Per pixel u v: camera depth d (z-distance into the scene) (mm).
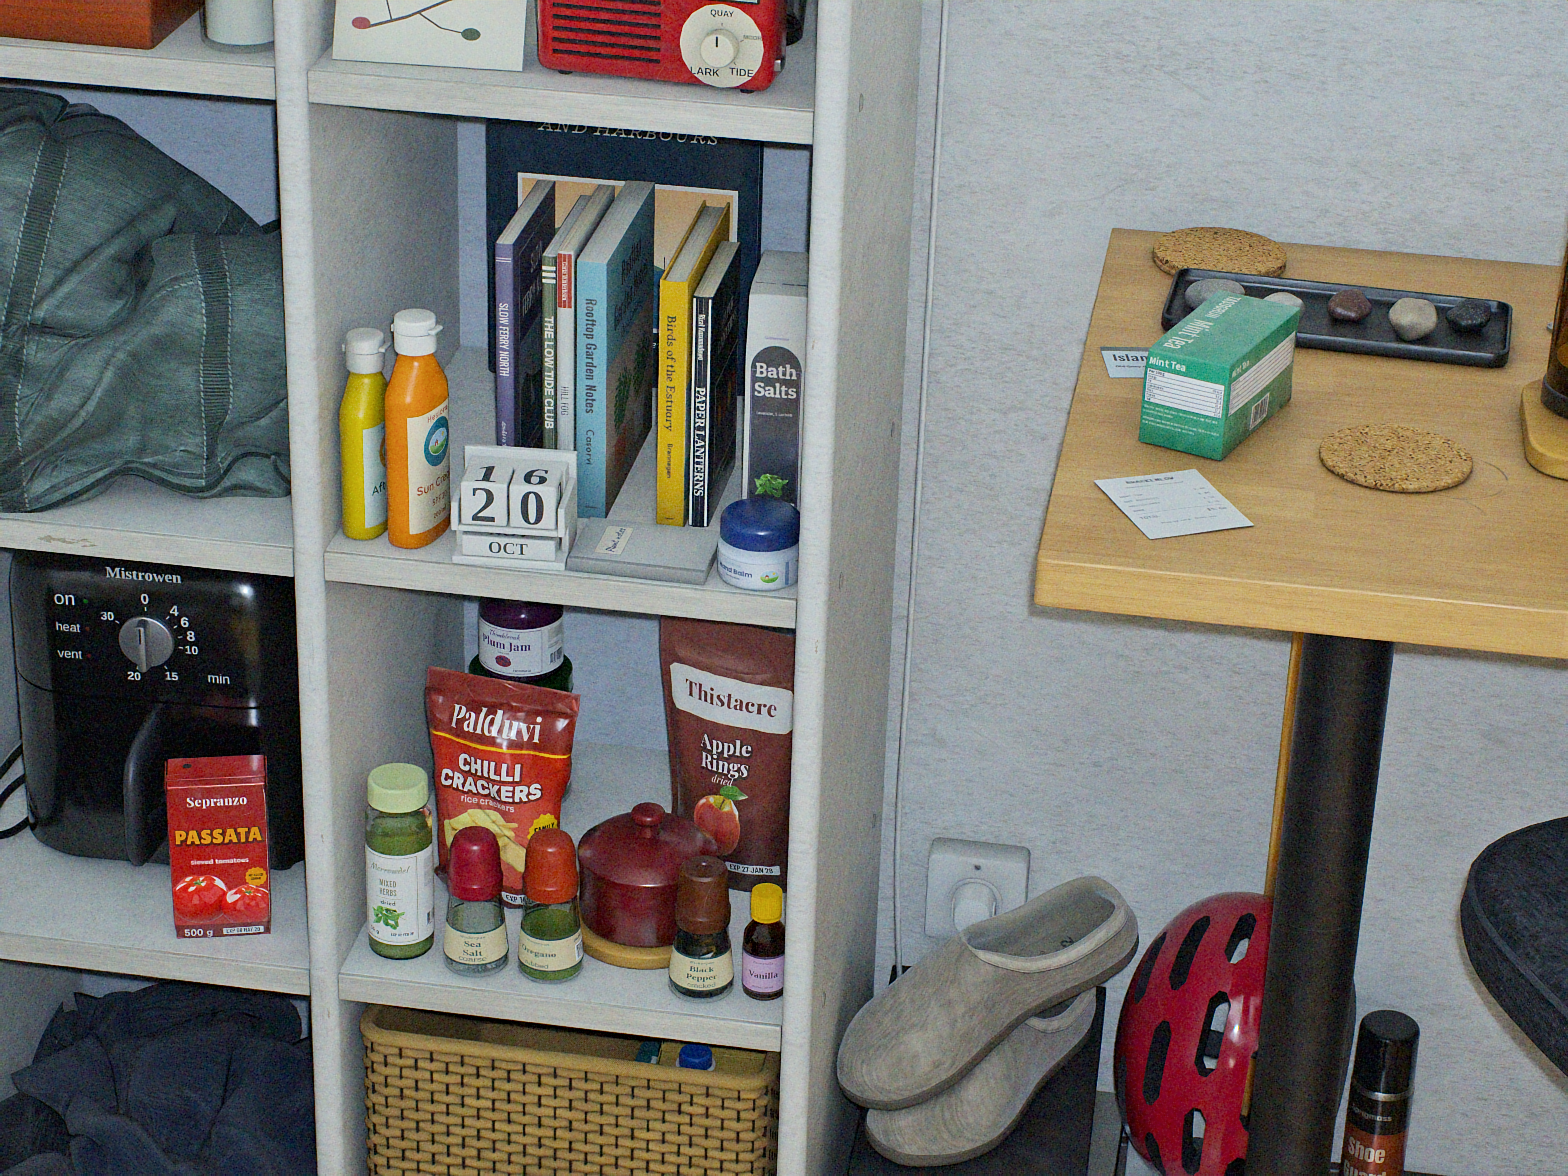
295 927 2610
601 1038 2979
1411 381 2364
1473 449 2263
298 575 2402
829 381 2269
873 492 2559
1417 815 2807
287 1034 2972
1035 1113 2726
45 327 2412
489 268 2655
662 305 2371
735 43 2196
